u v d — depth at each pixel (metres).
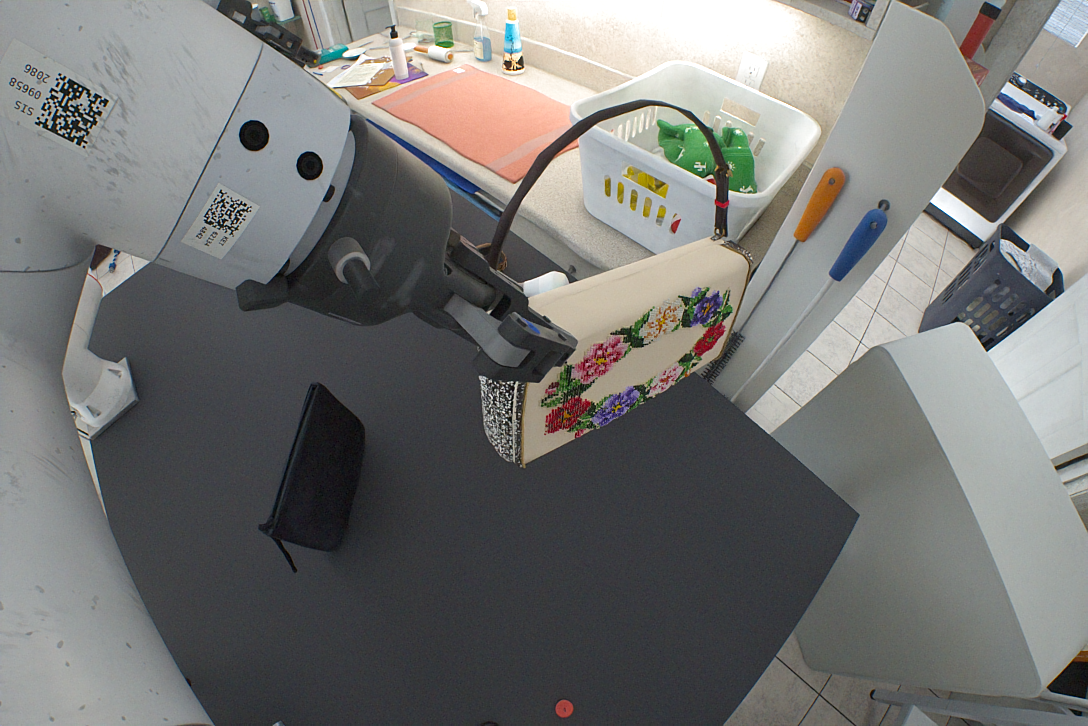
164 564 0.550
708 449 0.668
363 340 0.786
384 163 0.131
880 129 0.386
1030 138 1.571
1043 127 1.511
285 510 0.461
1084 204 1.269
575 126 0.229
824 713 1.029
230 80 0.083
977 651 0.532
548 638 0.525
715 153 0.304
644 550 0.588
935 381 0.732
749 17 0.791
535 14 1.231
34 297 0.075
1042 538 0.527
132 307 0.849
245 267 0.112
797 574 0.552
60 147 0.060
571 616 0.541
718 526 0.601
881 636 0.804
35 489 0.054
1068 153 1.602
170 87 0.072
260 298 0.120
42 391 0.075
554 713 0.469
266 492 0.628
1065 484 0.728
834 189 0.462
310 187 0.108
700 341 0.369
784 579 0.550
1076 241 1.241
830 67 0.733
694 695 0.473
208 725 0.054
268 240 0.109
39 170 0.060
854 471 0.917
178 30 0.070
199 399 0.717
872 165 0.420
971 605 0.562
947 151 0.337
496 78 1.324
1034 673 0.409
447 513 0.620
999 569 0.513
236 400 0.717
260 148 0.094
